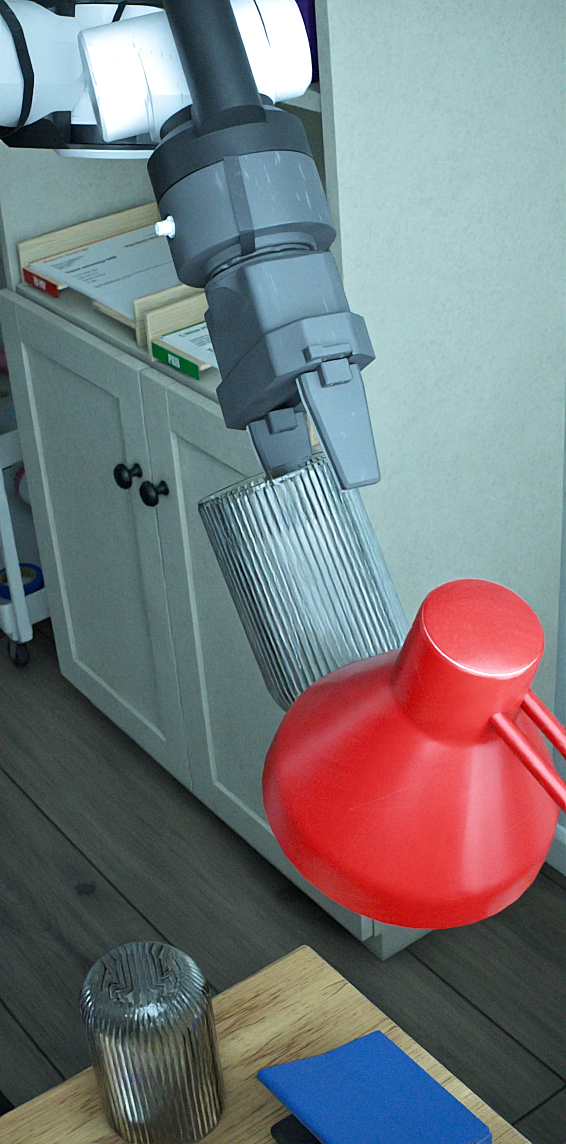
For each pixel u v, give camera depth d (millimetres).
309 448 822
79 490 2168
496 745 611
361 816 620
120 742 2457
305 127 1925
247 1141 911
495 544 1777
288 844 645
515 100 1507
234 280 762
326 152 1409
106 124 784
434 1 1390
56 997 1994
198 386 1797
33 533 2845
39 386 2149
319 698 660
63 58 971
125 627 2218
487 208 1546
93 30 778
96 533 2175
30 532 2849
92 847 2247
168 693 2158
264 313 744
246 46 773
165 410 1837
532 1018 1908
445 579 1747
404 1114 860
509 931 2044
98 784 2371
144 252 2087
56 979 2022
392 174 1450
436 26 1404
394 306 1524
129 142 1022
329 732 637
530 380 1697
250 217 749
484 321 1613
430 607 594
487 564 1783
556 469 1791
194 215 760
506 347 1650
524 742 592
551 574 1869
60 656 2471
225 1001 1013
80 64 986
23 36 922
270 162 757
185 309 1855
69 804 2334
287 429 815
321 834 629
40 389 2150
